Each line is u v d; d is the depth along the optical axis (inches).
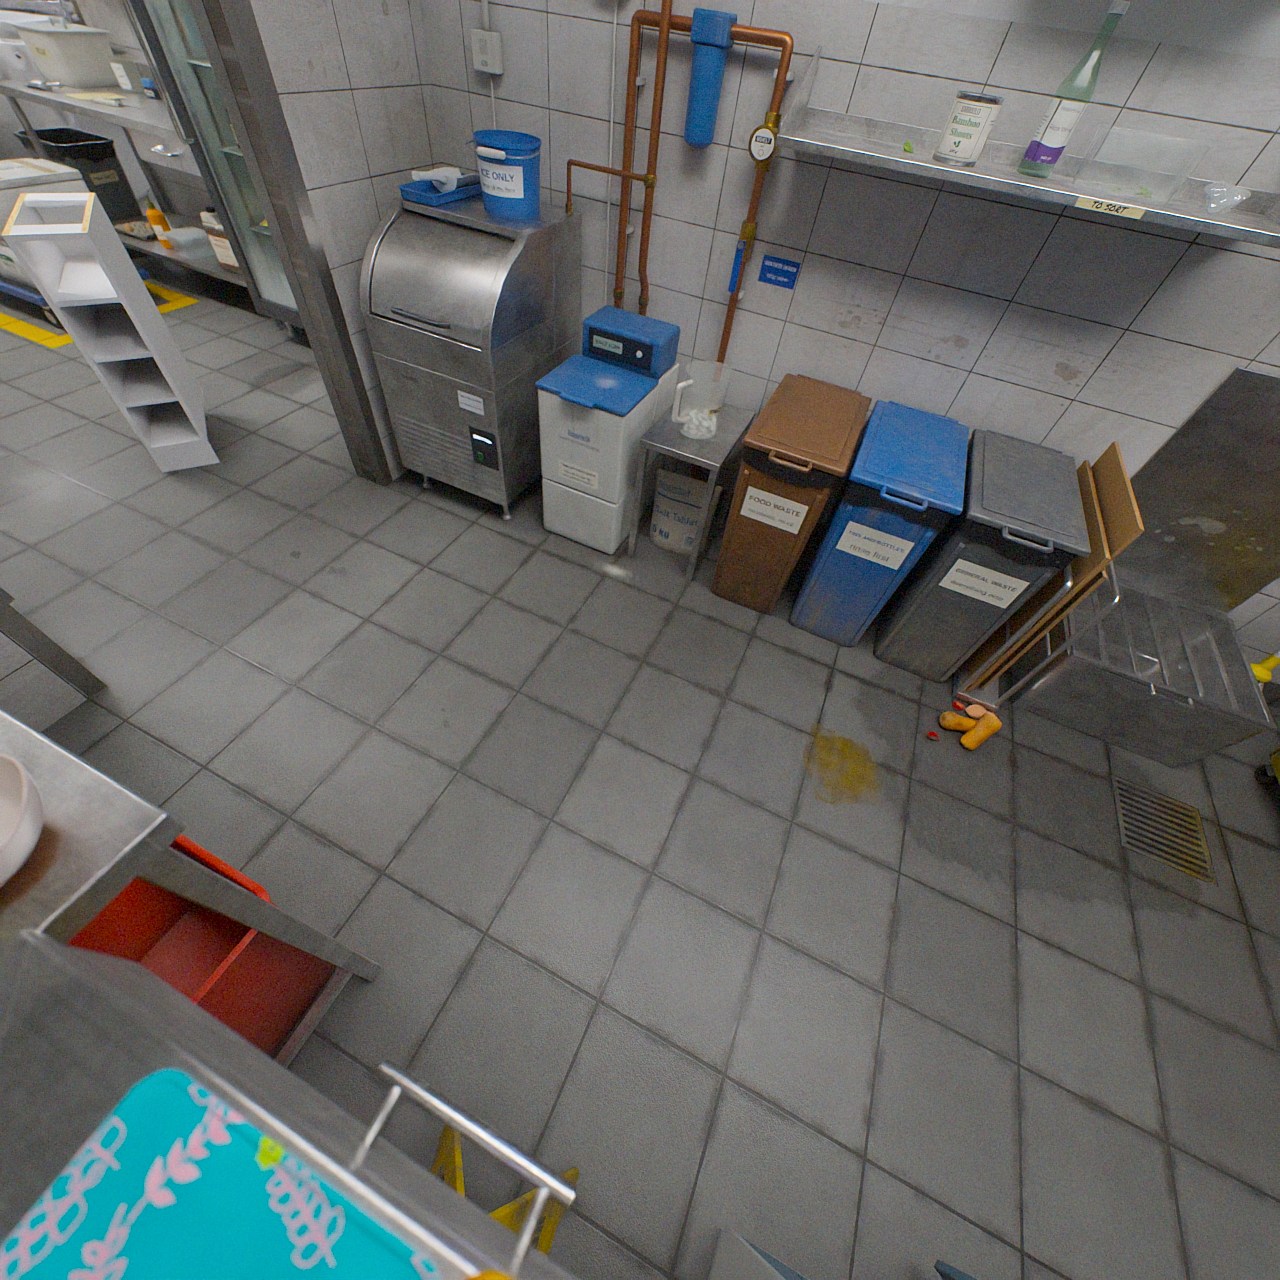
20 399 94.99
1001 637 67.47
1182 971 52.93
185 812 53.45
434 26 64.81
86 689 59.54
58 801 20.30
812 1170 41.21
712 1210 39.33
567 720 64.29
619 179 67.36
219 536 78.23
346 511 84.38
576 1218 38.42
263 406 100.99
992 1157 42.70
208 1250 11.75
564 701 65.95
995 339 62.17
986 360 63.87
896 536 60.78
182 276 134.81
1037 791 64.28
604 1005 46.63
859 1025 47.49
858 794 61.77
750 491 64.91
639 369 72.24
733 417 74.11
